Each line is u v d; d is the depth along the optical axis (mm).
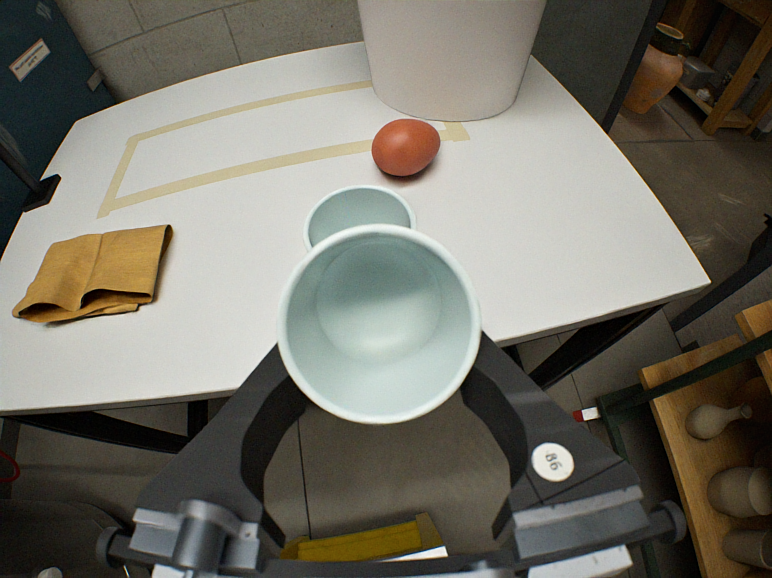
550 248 312
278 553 90
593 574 67
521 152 382
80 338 291
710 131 1599
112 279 287
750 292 716
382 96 435
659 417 635
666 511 76
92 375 271
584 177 359
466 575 59
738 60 1543
